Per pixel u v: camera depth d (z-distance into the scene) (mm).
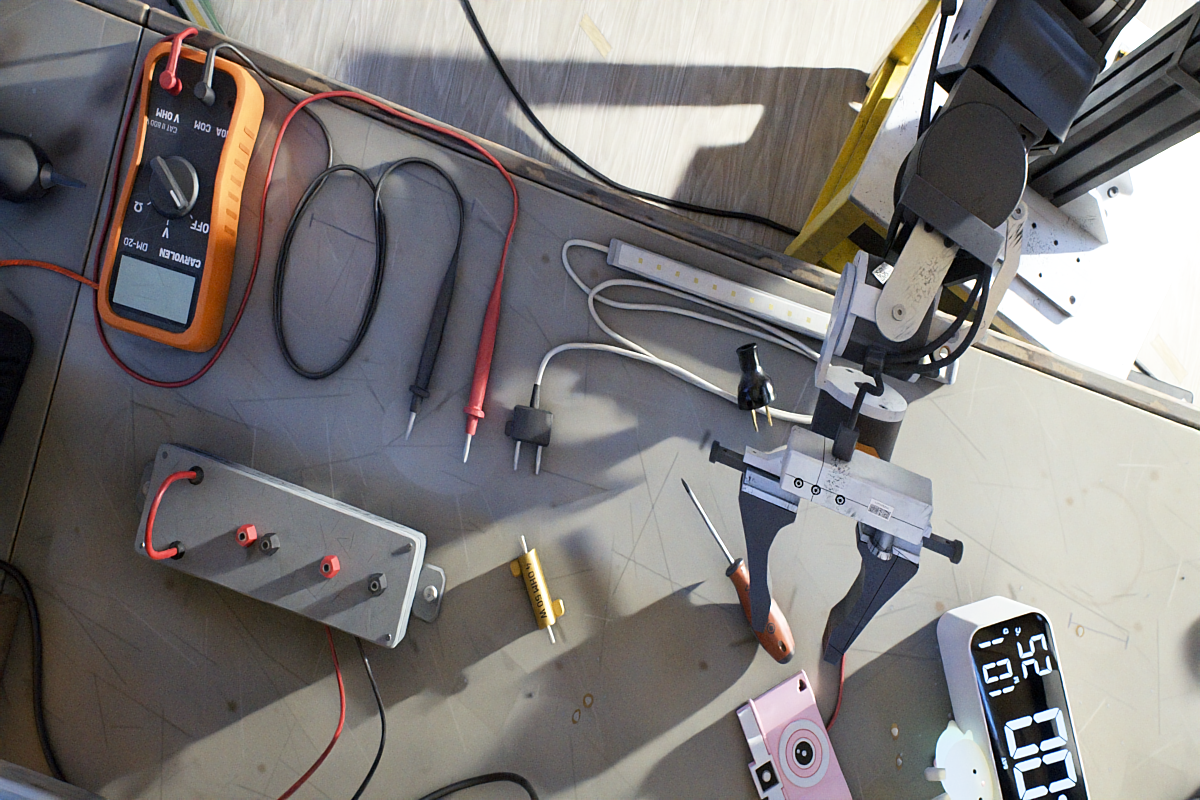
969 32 614
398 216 824
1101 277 1151
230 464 792
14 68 828
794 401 818
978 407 817
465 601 811
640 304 817
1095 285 1150
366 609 770
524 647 809
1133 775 806
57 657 809
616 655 809
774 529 676
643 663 809
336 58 1641
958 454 816
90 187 824
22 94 827
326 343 819
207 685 808
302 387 818
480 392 804
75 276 816
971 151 593
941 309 1463
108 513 814
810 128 1637
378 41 1642
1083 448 816
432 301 821
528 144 1635
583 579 812
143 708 807
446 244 823
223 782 805
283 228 823
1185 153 1156
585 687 808
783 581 812
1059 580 812
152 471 776
